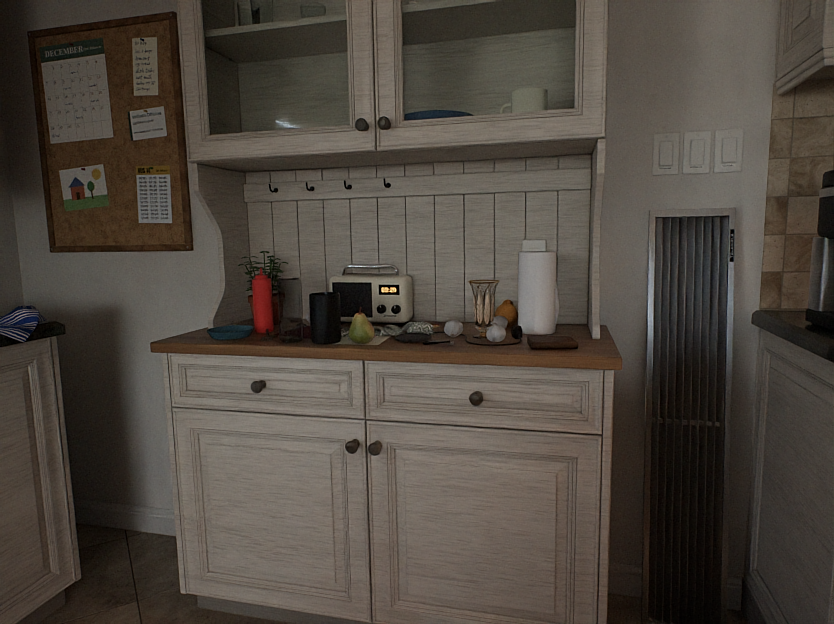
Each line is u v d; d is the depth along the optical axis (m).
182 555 1.670
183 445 1.622
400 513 1.484
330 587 1.569
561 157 1.668
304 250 1.913
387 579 1.510
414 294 1.837
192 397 1.586
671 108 1.591
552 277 1.549
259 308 1.677
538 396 1.343
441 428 1.412
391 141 1.504
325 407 1.489
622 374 1.720
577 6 1.349
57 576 1.691
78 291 2.189
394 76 1.474
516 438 1.373
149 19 1.939
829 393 1.204
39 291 2.236
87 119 2.063
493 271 1.763
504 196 1.724
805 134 1.512
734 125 1.557
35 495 1.618
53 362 1.668
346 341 1.520
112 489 2.277
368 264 1.788
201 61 1.611
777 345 1.478
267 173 1.910
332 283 1.783
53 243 2.166
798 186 1.532
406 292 1.731
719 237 1.588
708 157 1.579
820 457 1.220
